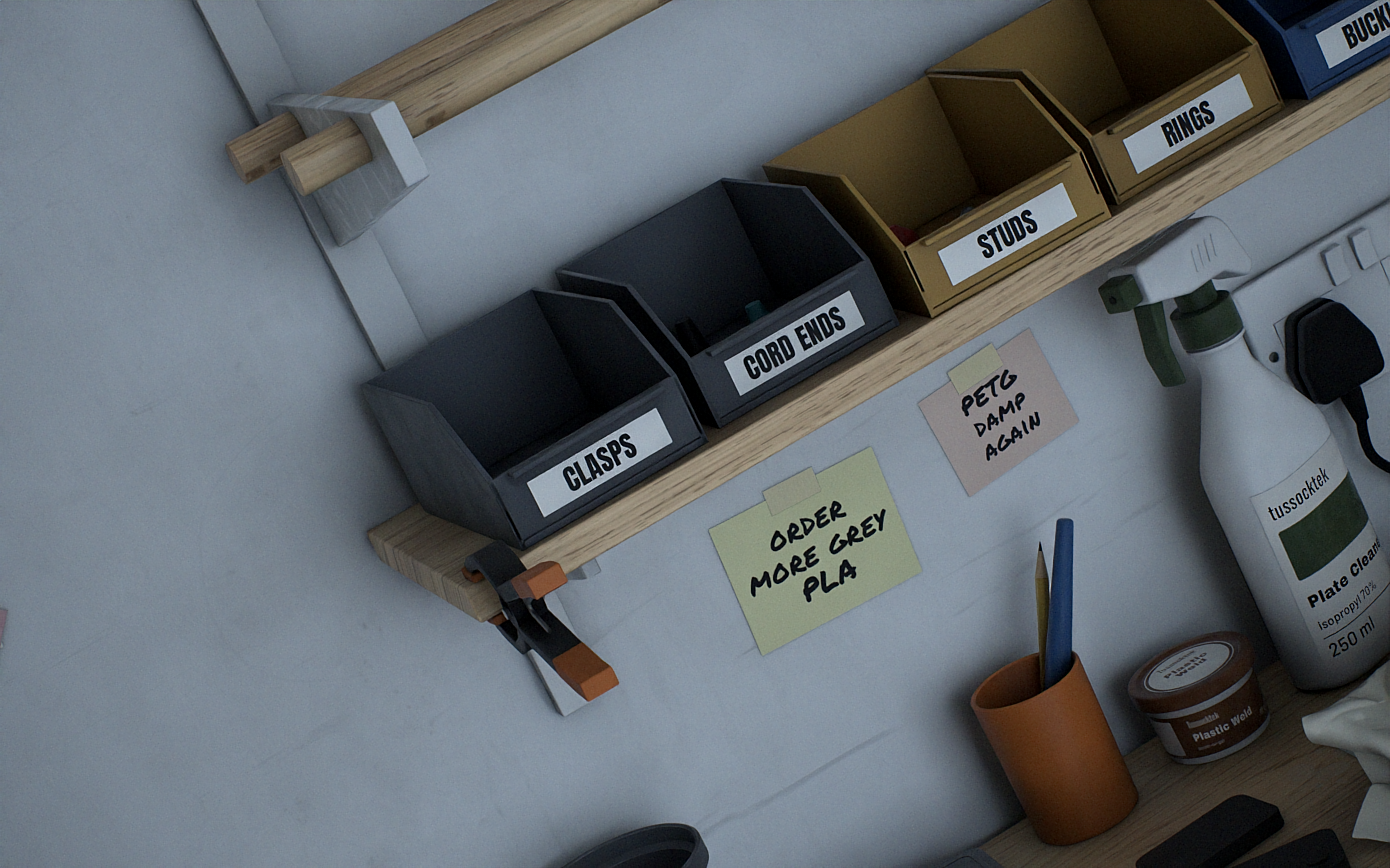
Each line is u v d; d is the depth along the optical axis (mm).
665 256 1691
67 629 1636
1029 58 1737
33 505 1624
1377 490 1874
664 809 1751
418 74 1595
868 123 1698
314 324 1661
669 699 1746
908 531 1781
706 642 1749
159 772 1659
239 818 1675
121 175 1621
